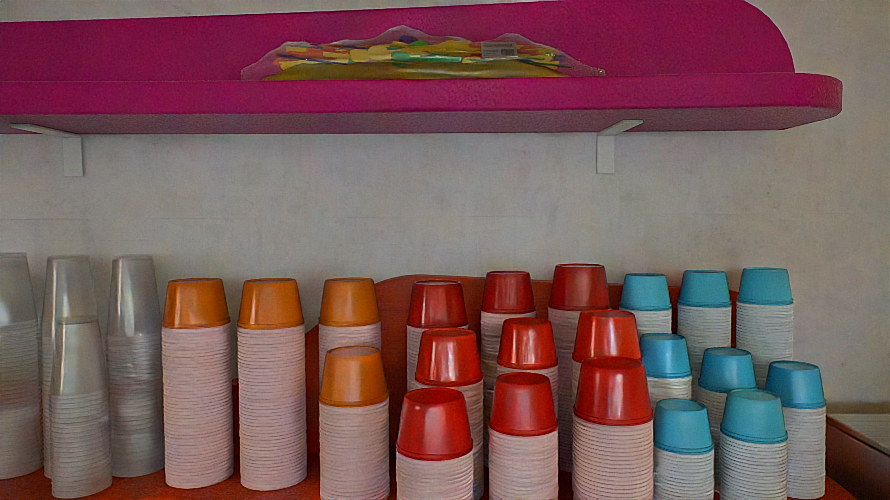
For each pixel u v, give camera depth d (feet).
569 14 3.595
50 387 3.682
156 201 3.778
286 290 3.235
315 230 3.798
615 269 3.833
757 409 2.812
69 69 3.579
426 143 3.778
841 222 3.833
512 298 3.377
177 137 3.759
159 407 3.690
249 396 3.208
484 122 3.290
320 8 3.728
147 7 3.716
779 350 3.388
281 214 3.791
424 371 3.039
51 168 3.760
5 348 3.815
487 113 2.987
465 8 3.586
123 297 3.807
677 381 3.103
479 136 3.779
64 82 2.959
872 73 3.787
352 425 2.978
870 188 3.824
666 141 3.794
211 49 3.582
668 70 3.619
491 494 2.783
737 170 3.809
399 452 2.719
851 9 3.765
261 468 3.209
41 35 3.568
